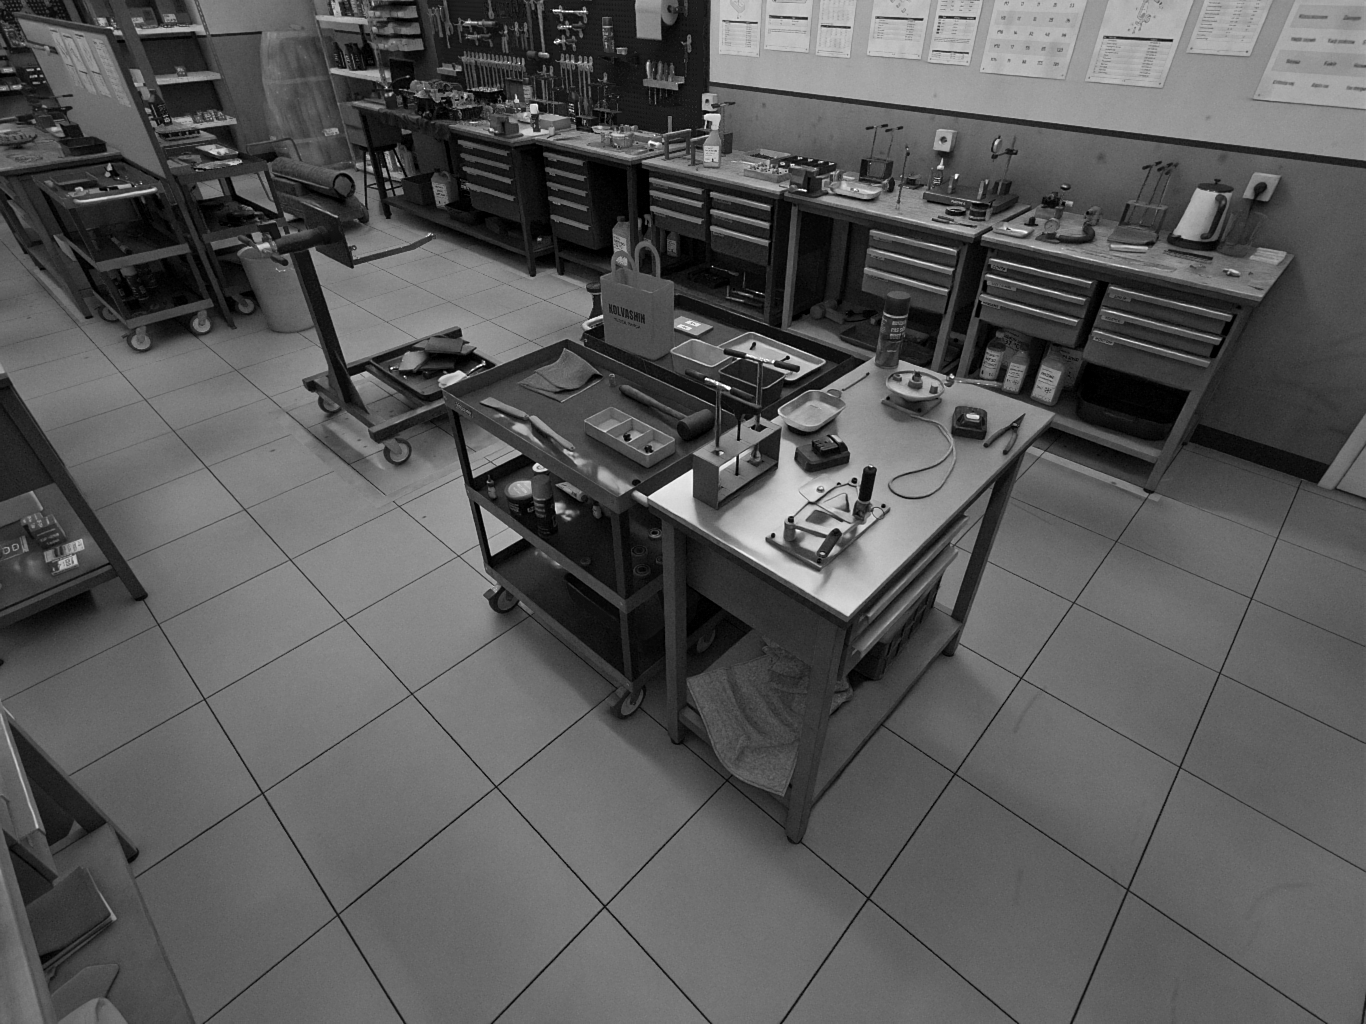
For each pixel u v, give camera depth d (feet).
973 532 9.121
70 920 4.879
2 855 3.059
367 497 9.775
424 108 16.604
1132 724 6.829
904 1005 5.004
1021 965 5.200
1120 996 5.042
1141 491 9.807
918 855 5.841
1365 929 5.381
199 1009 5.006
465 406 6.210
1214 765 6.478
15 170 12.996
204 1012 4.992
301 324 14.129
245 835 6.001
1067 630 7.786
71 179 13.195
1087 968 5.182
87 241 12.106
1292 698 7.058
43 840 3.990
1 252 18.149
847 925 5.420
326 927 5.425
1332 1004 4.997
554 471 5.597
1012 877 5.697
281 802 6.235
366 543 9.006
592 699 7.089
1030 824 6.052
